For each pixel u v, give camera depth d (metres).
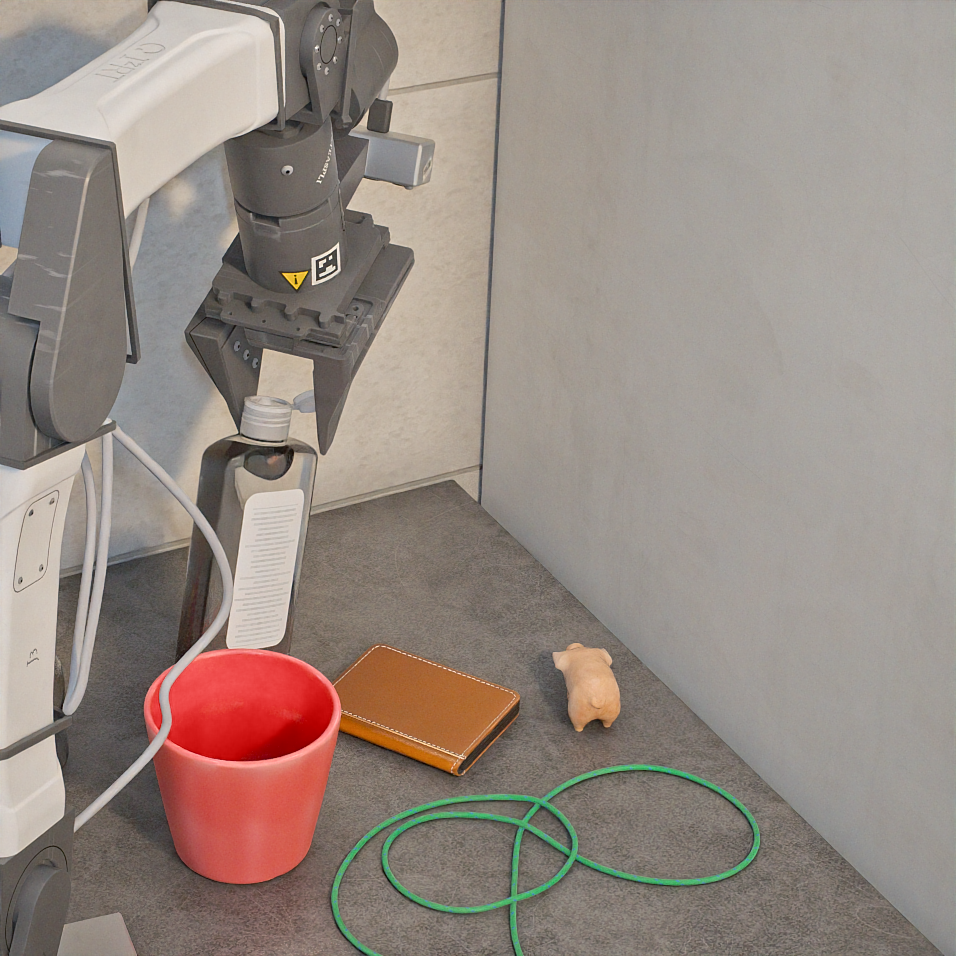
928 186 1.164
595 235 1.463
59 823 1.087
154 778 1.362
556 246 1.510
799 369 1.298
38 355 0.960
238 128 1.110
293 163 1.194
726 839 1.335
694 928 1.270
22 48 1.356
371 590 1.541
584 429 1.531
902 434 1.228
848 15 1.190
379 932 1.257
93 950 1.222
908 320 1.202
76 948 1.223
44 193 0.955
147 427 1.524
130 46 1.067
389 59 1.257
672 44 1.338
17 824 1.050
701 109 1.327
